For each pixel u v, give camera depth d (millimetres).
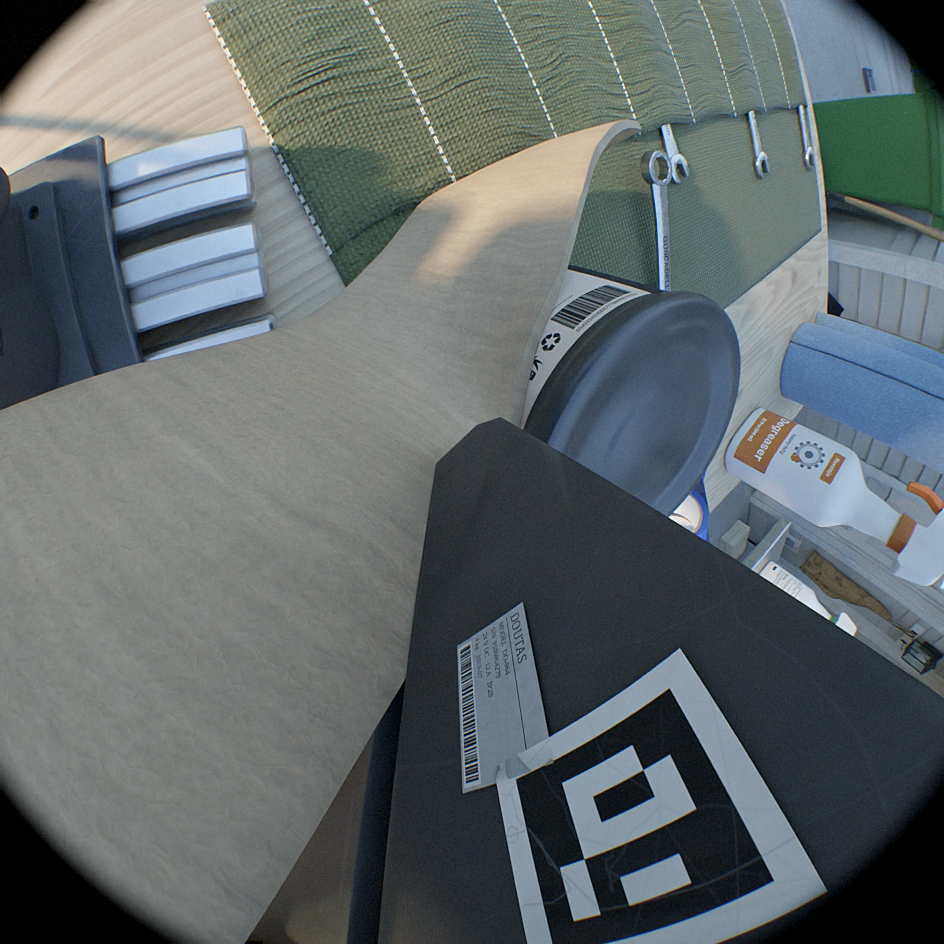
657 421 101
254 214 136
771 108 215
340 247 158
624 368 83
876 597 1724
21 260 67
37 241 71
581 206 100
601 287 94
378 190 150
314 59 106
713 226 246
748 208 256
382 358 94
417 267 116
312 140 127
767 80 200
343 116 126
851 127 895
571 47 144
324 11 97
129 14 61
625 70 160
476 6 116
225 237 113
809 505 295
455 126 147
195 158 95
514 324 93
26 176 59
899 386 252
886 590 1604
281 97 111
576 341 84
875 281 1062
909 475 1269
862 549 1846
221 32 85
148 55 78
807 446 314
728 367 104
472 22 119
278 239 146
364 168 143
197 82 96
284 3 87
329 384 74
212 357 66
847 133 934
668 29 153
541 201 104
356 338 98
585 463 96
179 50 83
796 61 189
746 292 297
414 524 51
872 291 1100
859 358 296
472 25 120
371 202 152
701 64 174
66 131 75
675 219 228
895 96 600
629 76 163
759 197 257
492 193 116
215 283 119
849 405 311
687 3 144
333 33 103
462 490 51
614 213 208
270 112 114
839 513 270
